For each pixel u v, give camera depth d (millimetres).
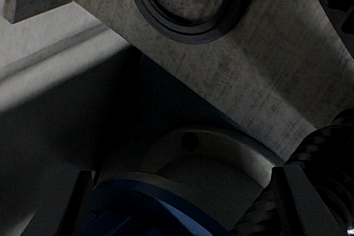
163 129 546
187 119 516
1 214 526
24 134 453
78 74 466
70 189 79
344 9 205
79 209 75
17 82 385
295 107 276
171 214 389
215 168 475
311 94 266
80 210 75
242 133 479
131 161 610
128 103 562
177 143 520
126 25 327
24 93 405
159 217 399
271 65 273
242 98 297
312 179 192
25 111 427
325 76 256
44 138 495
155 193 399
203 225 376
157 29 303
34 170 526
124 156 614
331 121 266
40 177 552
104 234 397
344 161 199
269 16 260
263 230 166
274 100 283
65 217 73
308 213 70
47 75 418
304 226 67
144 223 400
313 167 199
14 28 336
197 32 288
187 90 497
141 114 557
